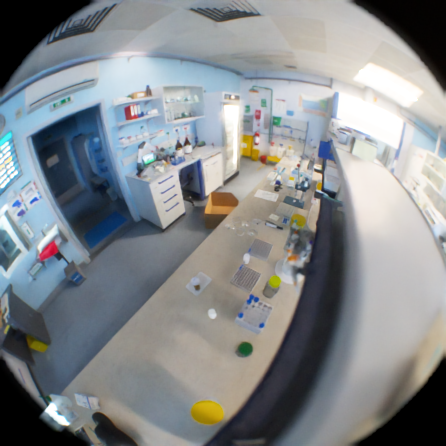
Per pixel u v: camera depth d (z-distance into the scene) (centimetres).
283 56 159.6
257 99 357.5
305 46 102.9
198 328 62.9
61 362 64.5
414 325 5.2
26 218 86.3
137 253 208.9
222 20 68.4
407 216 19.4
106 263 192.5
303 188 120.6
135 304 151.2
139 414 24.8
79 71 61.7
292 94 299.5
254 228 112.6
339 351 8.1
